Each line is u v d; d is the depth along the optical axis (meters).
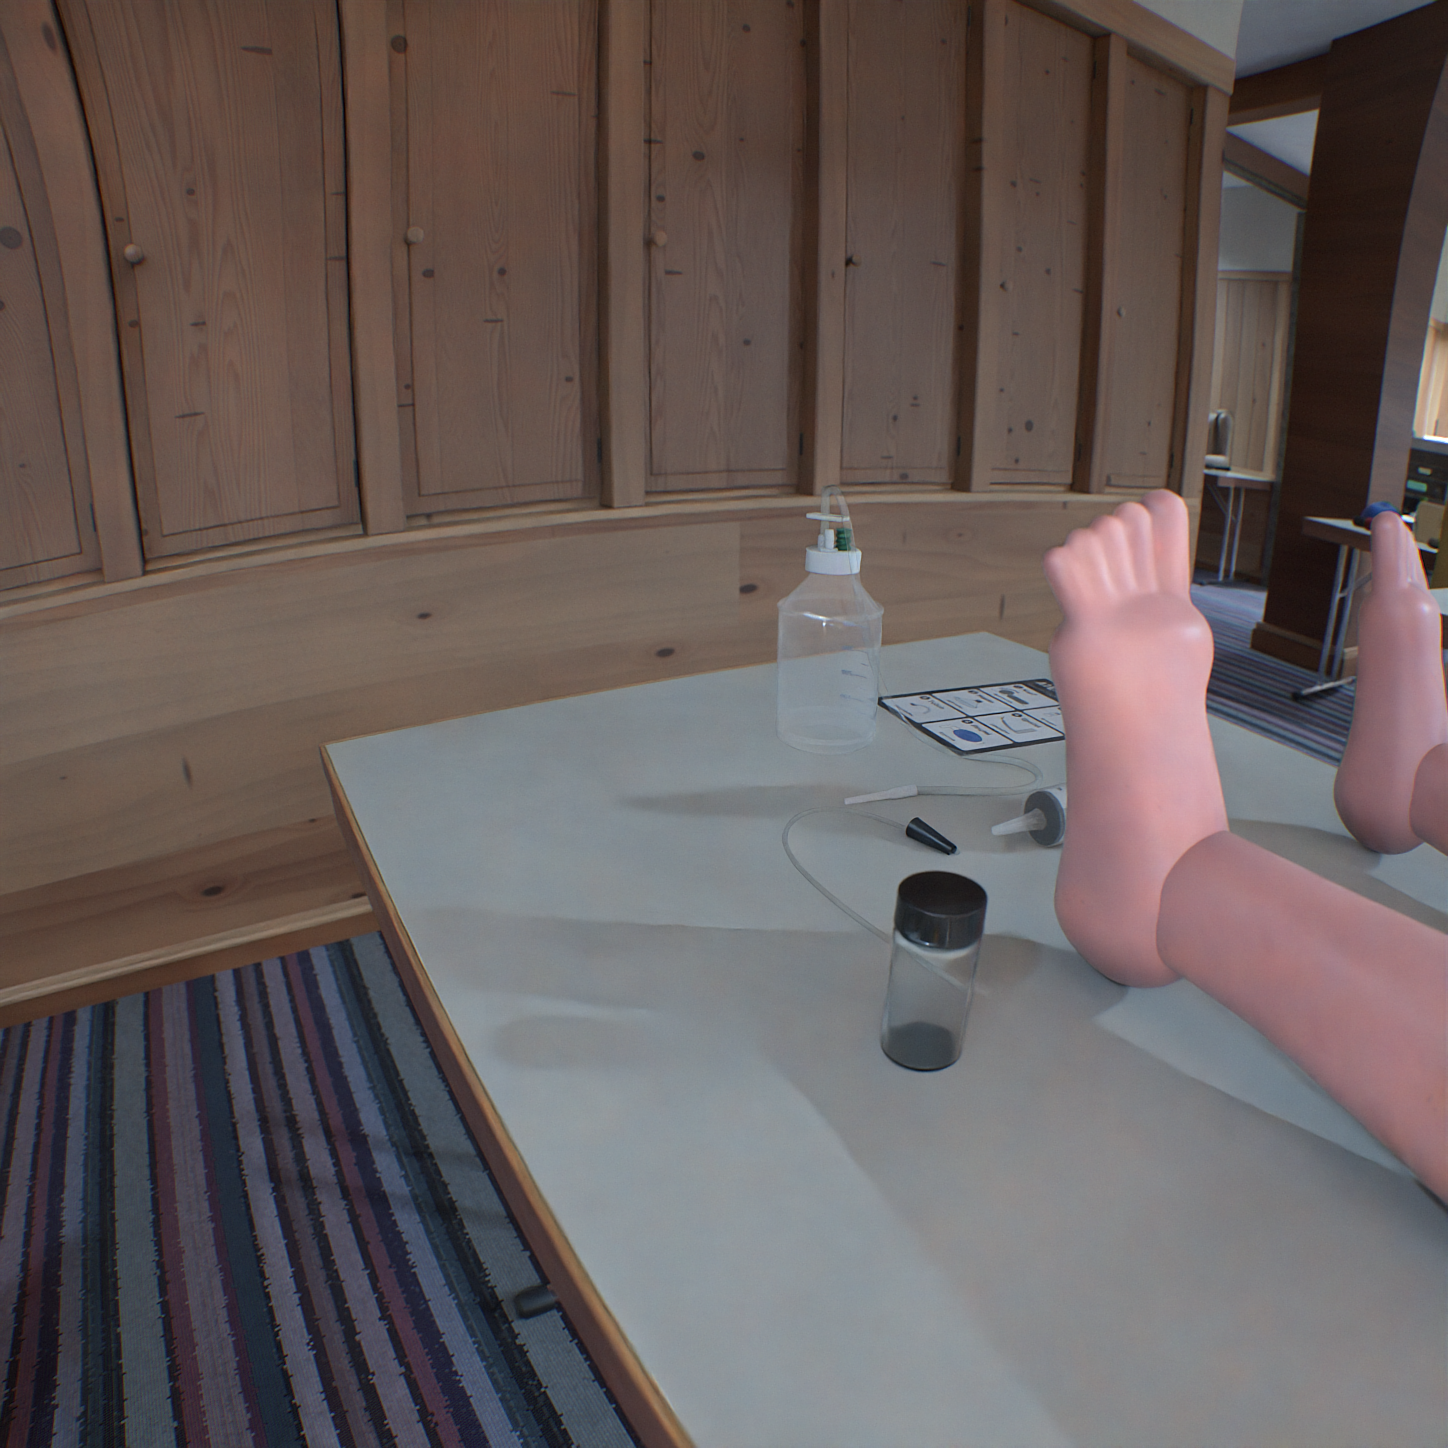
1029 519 2.326
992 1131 0.360
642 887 0.535
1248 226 4.884
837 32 1.513
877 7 1.571
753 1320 0.282
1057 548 0.376
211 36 1.080
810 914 0.510
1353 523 2.985
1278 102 3.125
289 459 1.444
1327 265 3.141
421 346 1.479
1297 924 0.332
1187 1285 0.283
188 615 1.412
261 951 1.705
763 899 0.524
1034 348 2.174
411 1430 0.886
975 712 0.811
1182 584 0.387
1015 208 1.966
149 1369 0.901
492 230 1.445
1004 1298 0.286
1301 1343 0.254
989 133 1.784
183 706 1.466
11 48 0.953
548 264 1.525
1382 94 2.742
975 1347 0.269
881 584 2.160
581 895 0.526
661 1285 0.294
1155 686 0.373
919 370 2.031
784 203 1.691
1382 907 0.325
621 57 1.353
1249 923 0.348
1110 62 1.853
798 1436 0.242
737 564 1.942
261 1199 1.179
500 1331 1.025
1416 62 2.631
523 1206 0.350
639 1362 0.266
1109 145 1.959
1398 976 0.292
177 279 1.210
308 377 1.400
